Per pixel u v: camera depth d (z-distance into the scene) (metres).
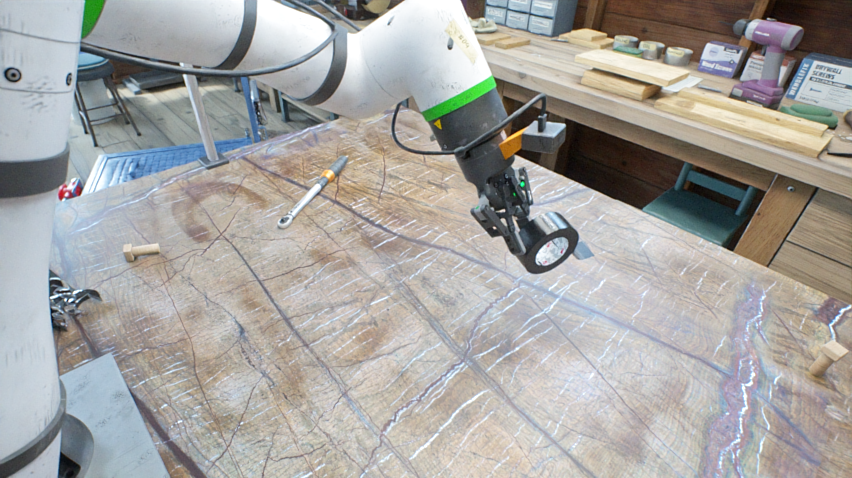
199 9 0.403
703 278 0.862
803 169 1.023
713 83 1.458
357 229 0.955
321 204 1.028
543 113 0.530
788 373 0.688
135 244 0.892
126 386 0.627
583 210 1.041
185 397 0.626
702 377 0.679
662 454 0.581
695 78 1.489
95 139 2.918
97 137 3.050
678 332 0.750
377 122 1.410
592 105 1.347
